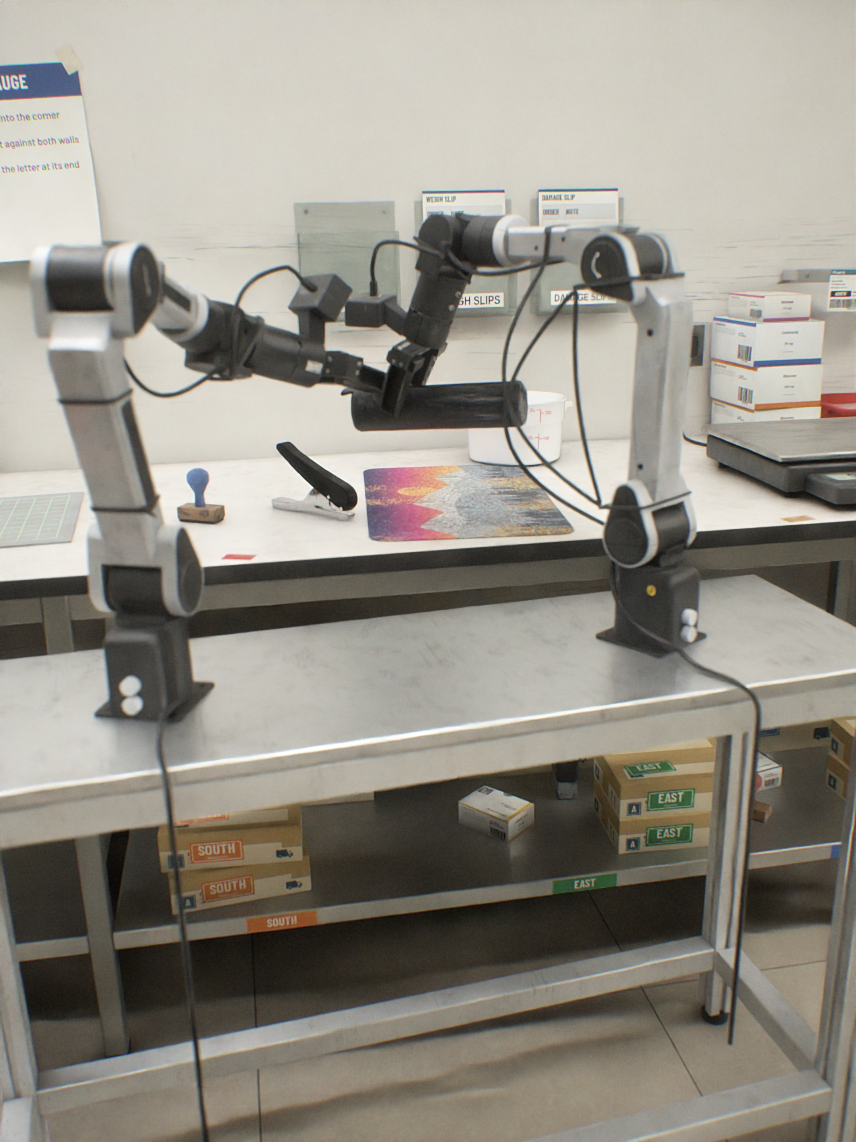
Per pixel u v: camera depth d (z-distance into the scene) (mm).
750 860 1613
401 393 1303
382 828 1702
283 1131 1398
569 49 1810
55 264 881
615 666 1110
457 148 1827
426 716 1005
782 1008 1404
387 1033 1408
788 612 1254
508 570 1403
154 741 966
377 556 1329
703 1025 1569
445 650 1163
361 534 1418
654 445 1095
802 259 1996
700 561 1450
